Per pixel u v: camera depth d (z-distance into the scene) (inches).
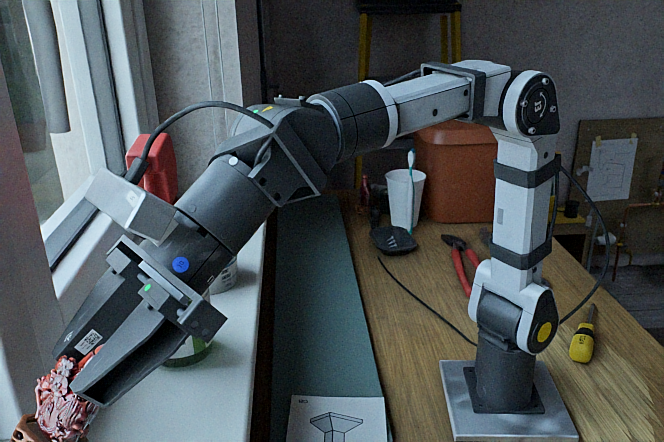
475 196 50.79
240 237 16.47
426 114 19.77
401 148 93.78
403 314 38.59
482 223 52.00
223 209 16.02
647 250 114.31
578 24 97.02
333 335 35.43
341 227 50.19
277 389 30.96
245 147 17.25
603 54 99.30
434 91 19.73
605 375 32.50
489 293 28.67
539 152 23.94
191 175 37.55
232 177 16.23
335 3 92.79
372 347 35.30
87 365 14.92
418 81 20.58
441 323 37.54
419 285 42.07
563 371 32.88
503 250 26.46
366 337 35.18
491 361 28.69
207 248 15.89
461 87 20.34
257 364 33.97
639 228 112.25
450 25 95.48
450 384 31.31
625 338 35.69
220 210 15.99
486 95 20.90
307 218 52.13
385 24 94.63
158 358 14.98
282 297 39.64
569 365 33.37
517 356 27.97
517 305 27.50
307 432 27.80
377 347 35.29
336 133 17.12
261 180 16.12
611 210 110.25
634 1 96.26
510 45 97.50
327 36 94.66
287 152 15.76
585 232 98.58
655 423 29.07
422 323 37.58
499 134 24.66
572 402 30.55
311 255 45.38
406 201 49.93
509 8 95.16
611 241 110.00
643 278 114.68
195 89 35.46
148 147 15.83
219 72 35.18
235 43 34.60
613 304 39.28
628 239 113.01
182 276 15.64
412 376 32.73
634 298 107.90
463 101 20.62
